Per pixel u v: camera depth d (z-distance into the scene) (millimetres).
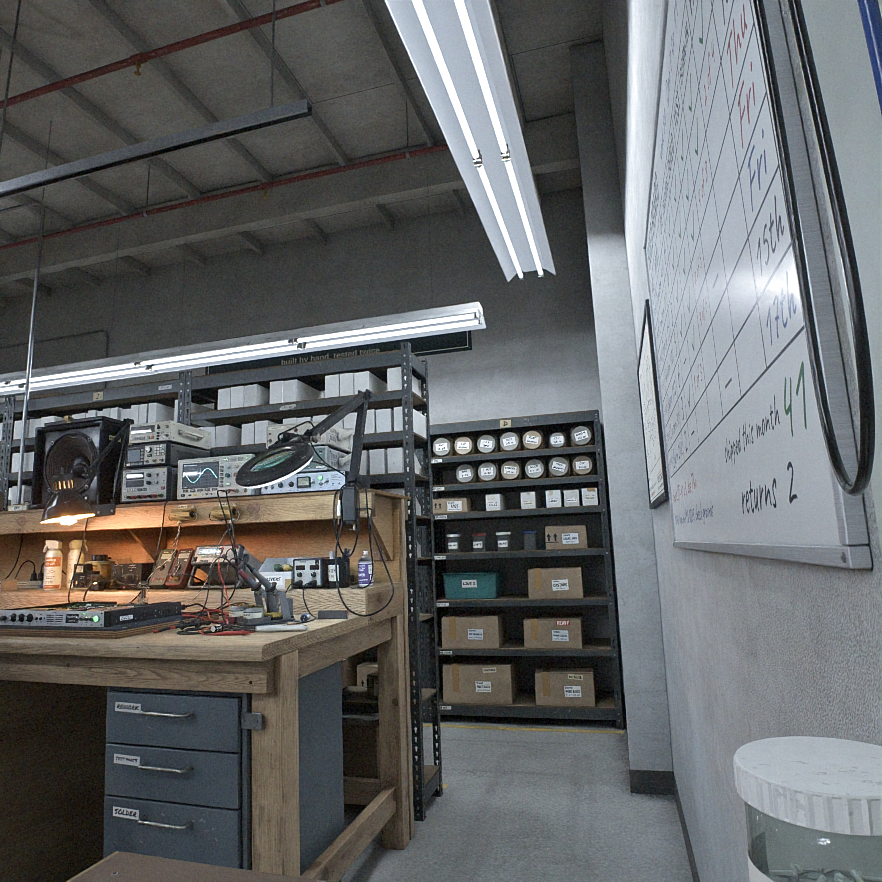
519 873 2067
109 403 3607
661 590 2616
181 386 3170
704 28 746
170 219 4626
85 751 2091
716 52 698
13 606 2536
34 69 3212
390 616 2330
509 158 2495
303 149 4147
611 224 3125
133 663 1640
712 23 701
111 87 3490
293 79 3505
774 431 611
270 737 1541
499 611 4239
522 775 2971
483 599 4021
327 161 4289
